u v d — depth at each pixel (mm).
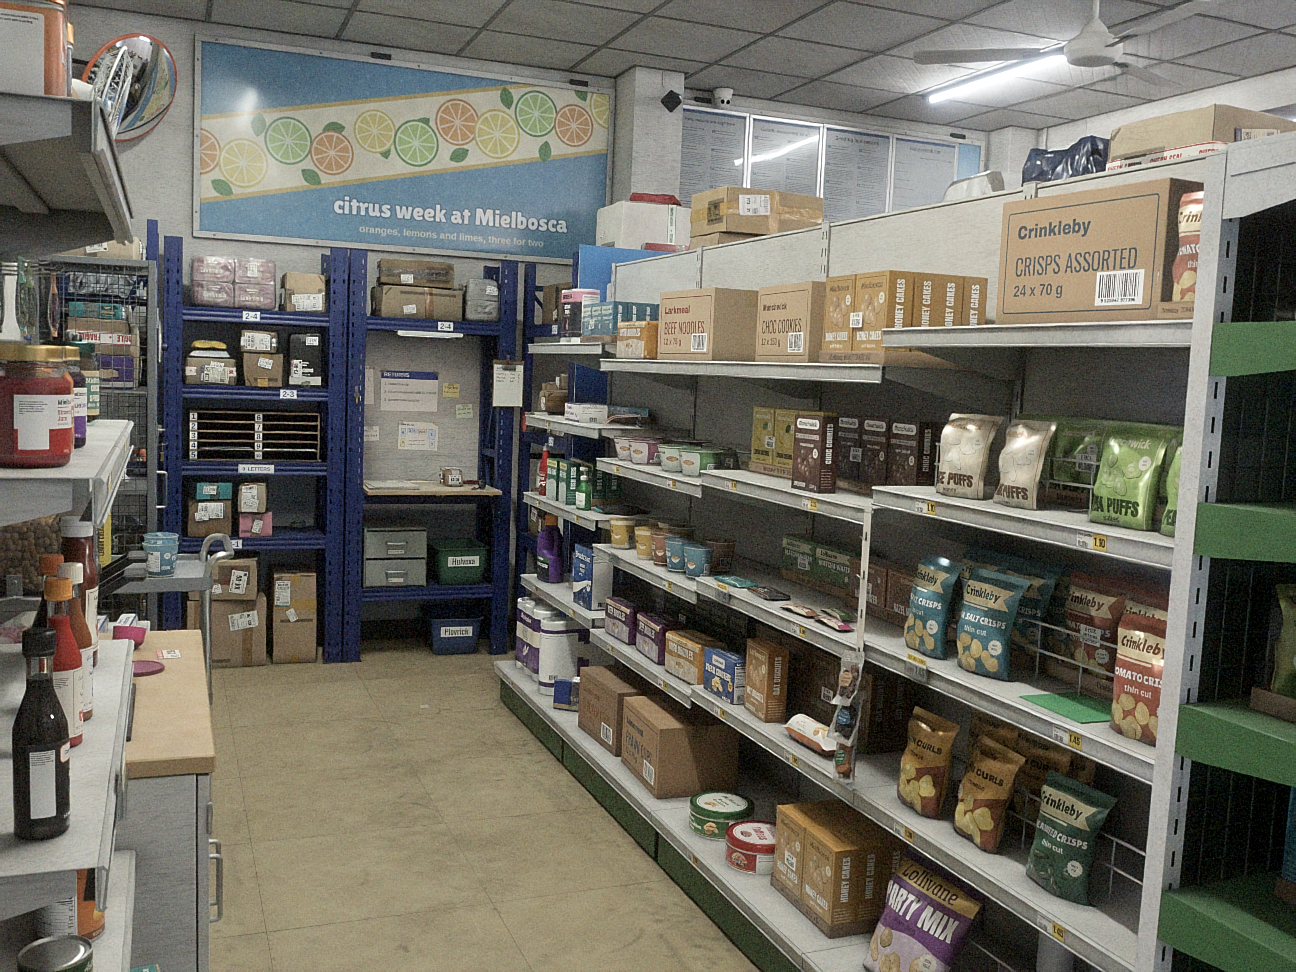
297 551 6085
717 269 4256
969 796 2422
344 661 5768
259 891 3261
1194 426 1695
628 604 4191
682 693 3599
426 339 6218
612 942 3059
